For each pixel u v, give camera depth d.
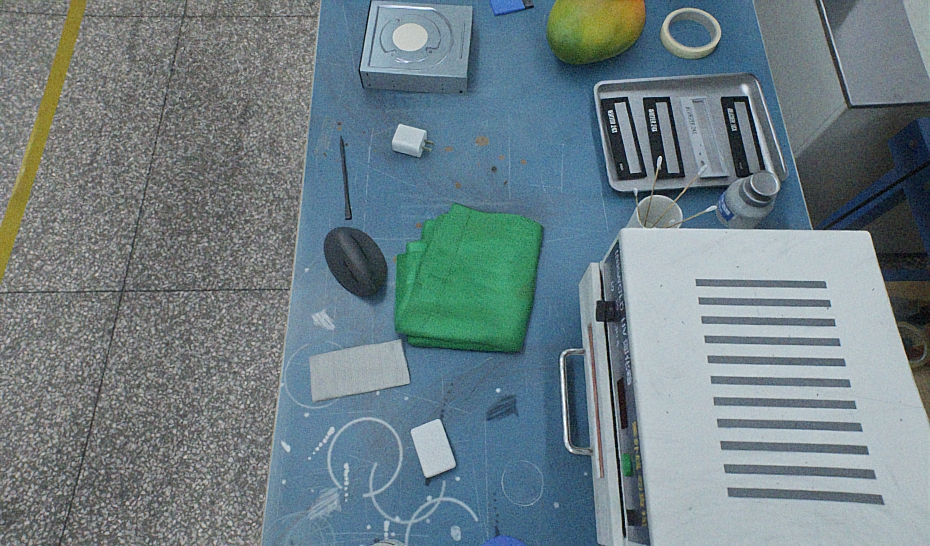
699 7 0.997
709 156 0.880
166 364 1.546
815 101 1.029
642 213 0.817
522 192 0.866
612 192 0.864
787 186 0.864
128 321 1.592
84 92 1.885
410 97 0.934
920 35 0.674
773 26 1.164
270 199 1.731
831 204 1.260
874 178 1.161
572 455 0.724
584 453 0.686
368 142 0.903
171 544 1.384
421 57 0.912
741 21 0.984
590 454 0.686
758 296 0.590
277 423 0.743
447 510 0.702
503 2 0.999
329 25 0.992
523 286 0.788
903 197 0.982
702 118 0.907
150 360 1.551
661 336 0.575
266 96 1.873
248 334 1.574
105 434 1.481
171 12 2.009
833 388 0.554
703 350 0.569
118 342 1.571
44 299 1.620
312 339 0.784
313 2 2.021
